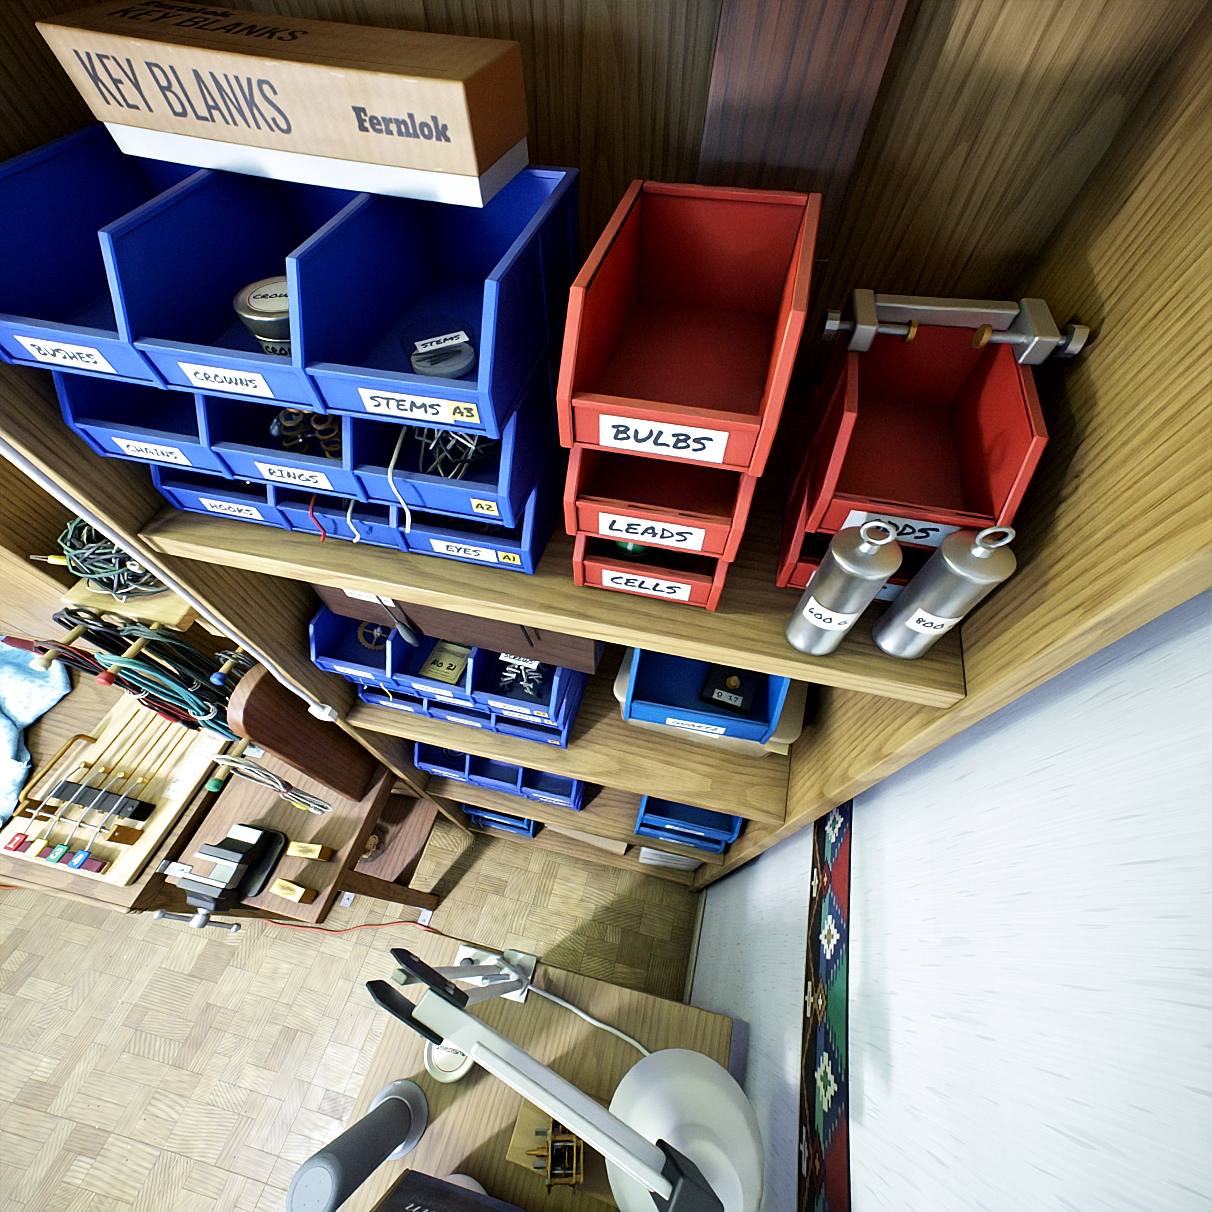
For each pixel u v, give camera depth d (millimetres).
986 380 330
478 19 347
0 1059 1296
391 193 275
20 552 606
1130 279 279
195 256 296
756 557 393
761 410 256
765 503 421
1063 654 271
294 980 1353
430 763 984
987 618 330
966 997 336
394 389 261
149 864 878
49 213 313
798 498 379
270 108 260
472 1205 540
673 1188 342
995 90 322
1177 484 221
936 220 374
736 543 291
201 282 302
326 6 361
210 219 300
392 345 311
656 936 1390
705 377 290
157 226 276
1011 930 311
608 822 1052
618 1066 709
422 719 749
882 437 356
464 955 755
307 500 418
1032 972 291
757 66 302
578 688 712
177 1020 1318
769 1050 660
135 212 267
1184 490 217
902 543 309
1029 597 294
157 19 273
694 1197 339
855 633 357
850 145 313
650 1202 413
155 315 283
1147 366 253
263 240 333
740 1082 747
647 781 698
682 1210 336
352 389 267
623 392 284
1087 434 280
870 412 370
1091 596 251
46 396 345
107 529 386
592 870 1476
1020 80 317
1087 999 258
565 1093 368
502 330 248
